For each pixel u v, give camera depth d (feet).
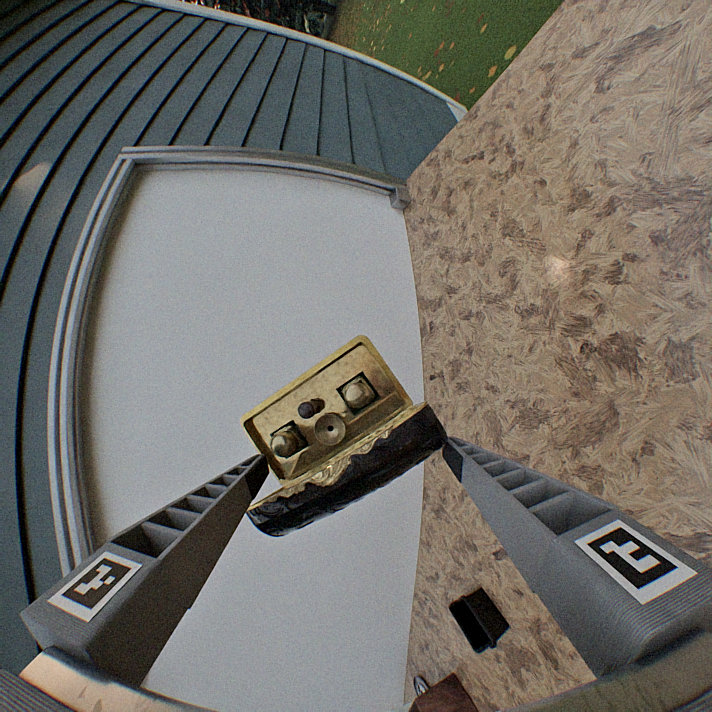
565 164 0.577
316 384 0.512
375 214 1.683
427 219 1.515
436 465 1.389
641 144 0.337
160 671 0.626
